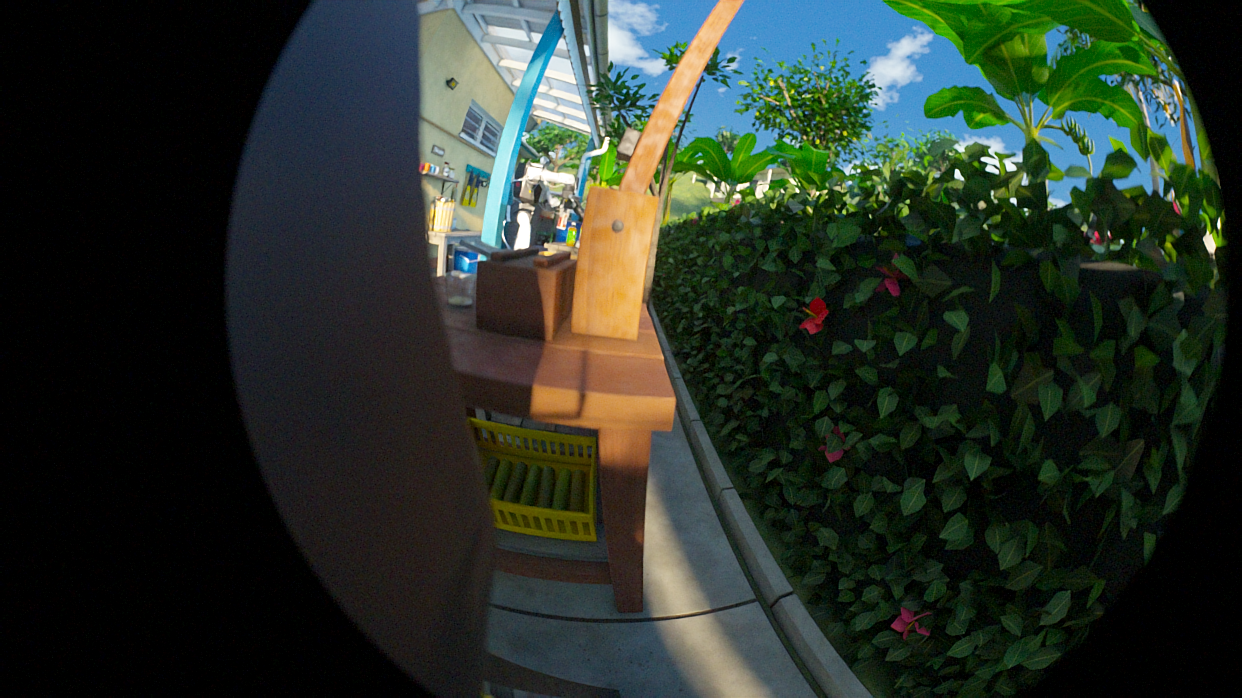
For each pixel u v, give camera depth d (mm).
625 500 337
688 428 1422
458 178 2327
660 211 1869
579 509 487
